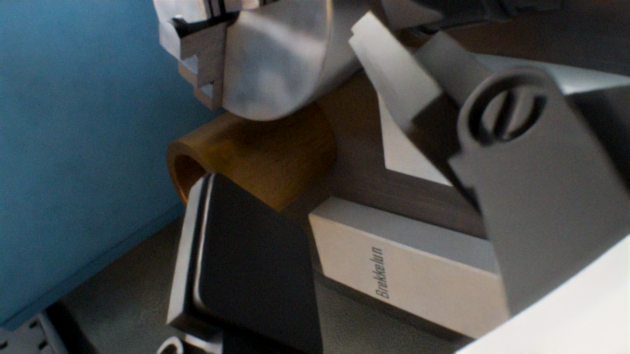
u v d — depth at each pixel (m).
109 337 0.326
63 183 0.232
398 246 0.224
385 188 0.246
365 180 0.254
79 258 0.267
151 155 0.278
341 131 0.247
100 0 0.252
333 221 0.256
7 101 0.204
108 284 0.393
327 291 0.333
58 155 0.227
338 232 0.256
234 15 0.182
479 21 0.115
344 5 0.139
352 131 0.241
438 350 0.260
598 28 0.124
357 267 0.261
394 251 0.229
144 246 0.441
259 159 0.218
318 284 0.342
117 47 0.250
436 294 0.222
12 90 0.207
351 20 0.146
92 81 0.239
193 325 0.065
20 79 0.210
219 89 0.202
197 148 0.208
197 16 0.145
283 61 0.164
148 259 0.418
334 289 0.333
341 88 0.230
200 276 0.068
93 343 0.322
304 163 0.238
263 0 0.137
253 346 0.069
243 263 0.079
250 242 0.086
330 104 0.242
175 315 0.064
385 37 0.063
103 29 0.246
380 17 0.160
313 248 0.335
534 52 0.147
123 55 0.252
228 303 0.069
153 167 0.283
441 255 0.208
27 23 0.221
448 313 0.222
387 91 0.056
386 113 0.185
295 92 0.168
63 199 0.235
